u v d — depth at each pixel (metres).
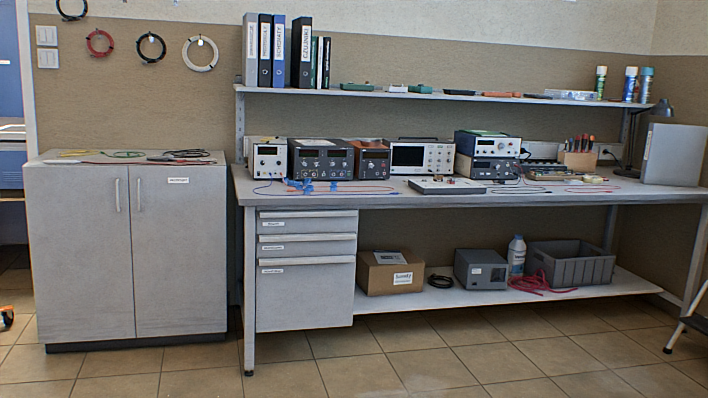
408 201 2.272
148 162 2.334
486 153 2.671
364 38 2.816
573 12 3.082
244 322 2.253
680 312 3.069
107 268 2.318
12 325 2.607
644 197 2.583
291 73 2.677
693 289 2.845
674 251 3.118
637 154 3.386
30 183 2.161
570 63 3.154
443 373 2.408
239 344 2.562
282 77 2.435
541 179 2.751
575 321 2.989
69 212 2.225
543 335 2.809
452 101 3.022
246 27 2.346
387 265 2.724
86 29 2.479
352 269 2.327
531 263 3.112
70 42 2.475
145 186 2.279
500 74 3.057
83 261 2.285
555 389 2.324
